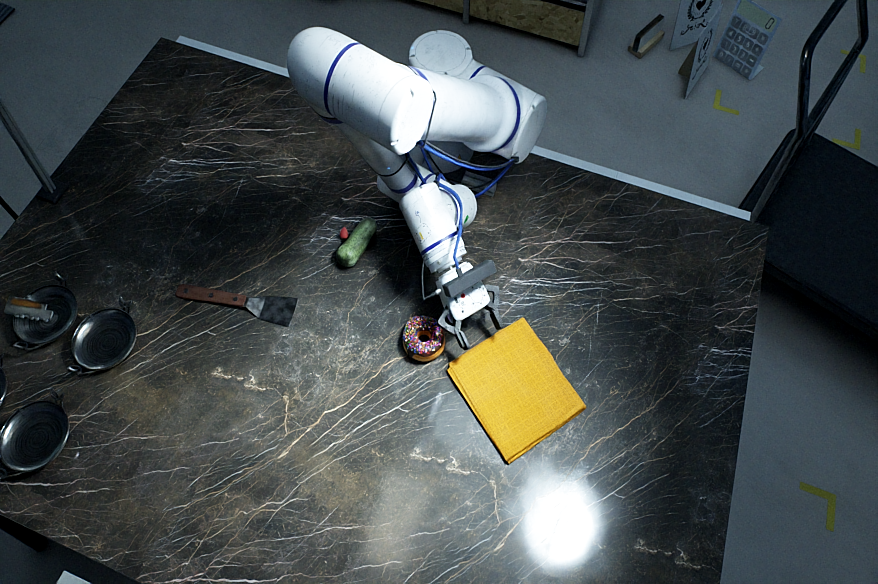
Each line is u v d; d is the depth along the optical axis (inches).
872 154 123.73
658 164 122.50
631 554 57.42
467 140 59.62
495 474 60.68
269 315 68.20
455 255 60.81
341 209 74.81
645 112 128.63
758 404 100.40
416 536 58.09
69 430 62.54
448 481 60.37
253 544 57.74
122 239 72.80
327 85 46.15
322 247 72.38
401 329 67.68
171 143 79.34
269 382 64.90
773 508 93.10
